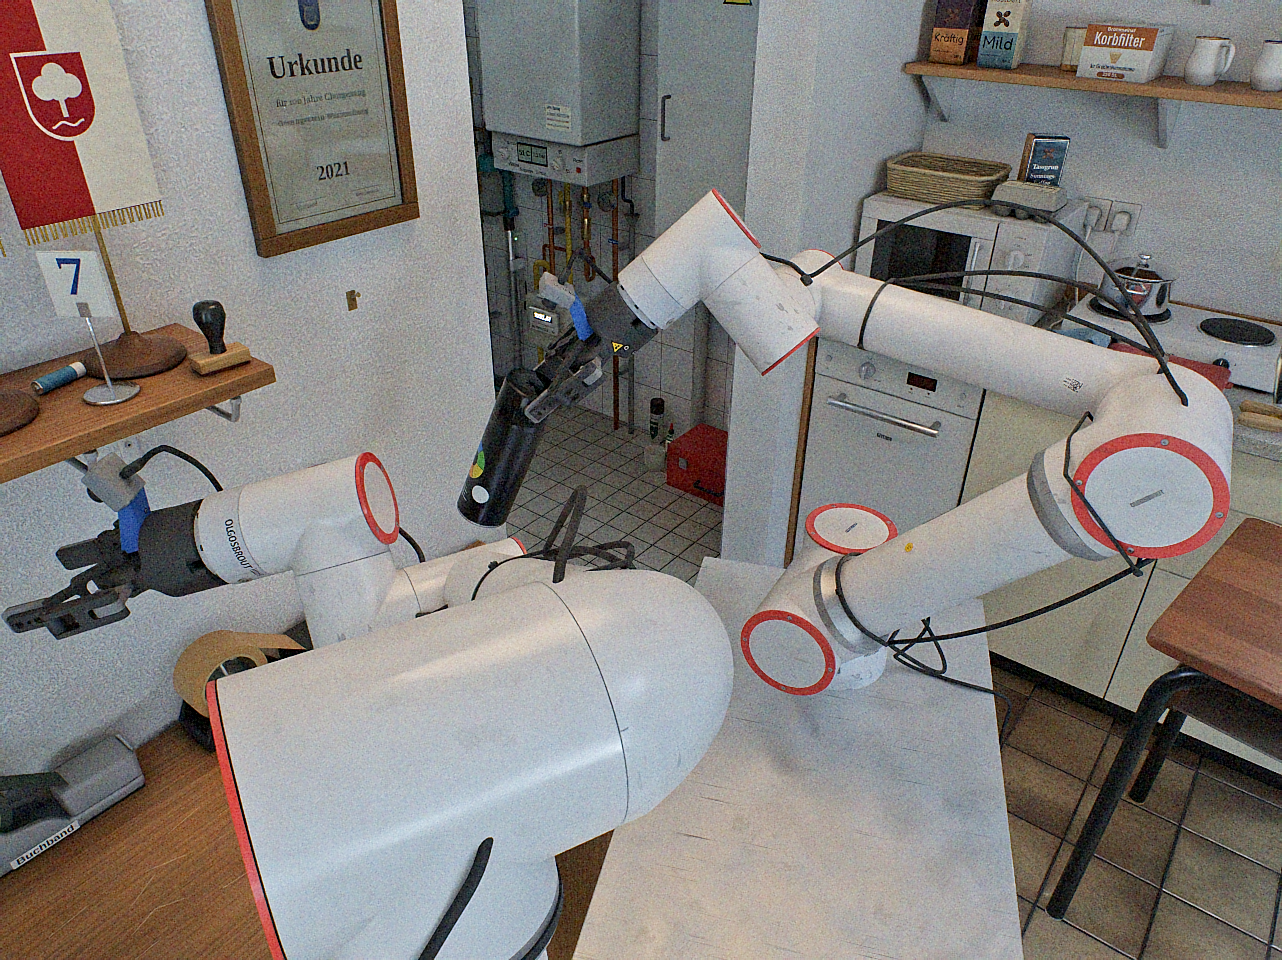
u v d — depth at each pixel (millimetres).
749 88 2564
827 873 963
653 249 948
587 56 2792
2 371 891
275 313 1108
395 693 340
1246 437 1797
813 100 1984
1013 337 920
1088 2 2179
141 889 972
